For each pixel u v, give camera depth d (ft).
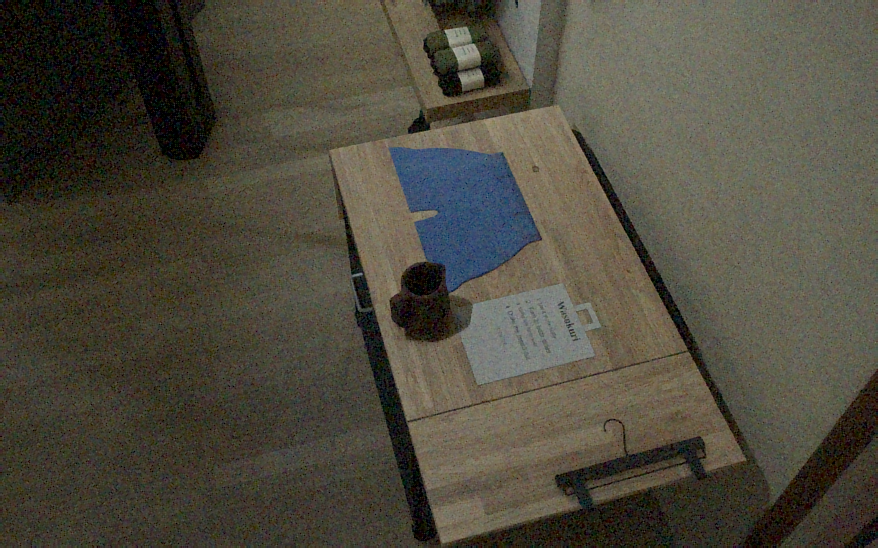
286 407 10.086
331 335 10.677
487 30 10.263
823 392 5.865
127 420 10.000
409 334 7.199
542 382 6.919
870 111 4.824
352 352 10.528
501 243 7.750
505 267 7.610
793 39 5.355
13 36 11.092
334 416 10.012
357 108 13.111
